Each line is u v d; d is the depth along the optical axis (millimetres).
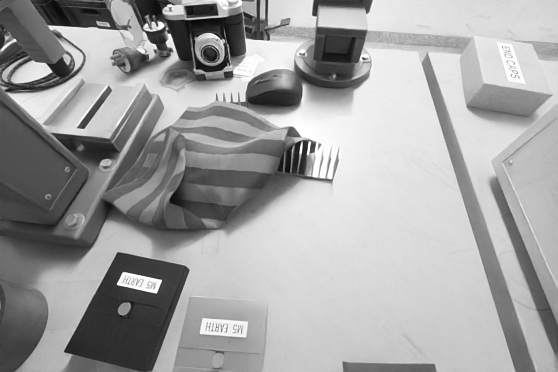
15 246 297
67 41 523
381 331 253
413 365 223
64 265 285
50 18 1743
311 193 337
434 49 2156
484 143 386
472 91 420
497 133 397
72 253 293
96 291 254
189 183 310
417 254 294
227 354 227
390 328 254
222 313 244
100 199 301
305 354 242
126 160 339
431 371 221
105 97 375
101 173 316
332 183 346
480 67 415
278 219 317
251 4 2087
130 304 264
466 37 2092
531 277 281
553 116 266
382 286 275
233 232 307
